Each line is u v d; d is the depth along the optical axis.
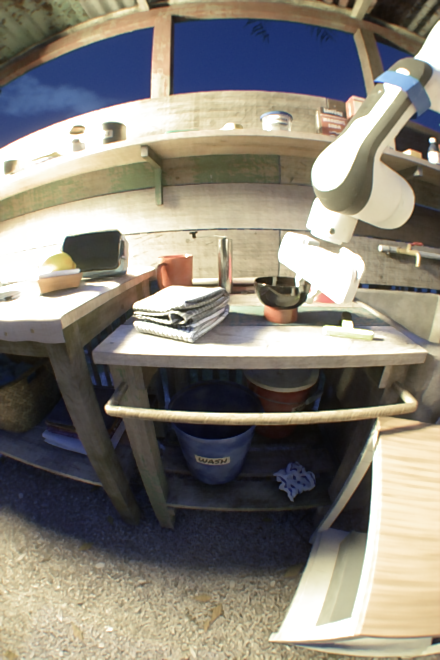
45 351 0.454
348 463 0.535
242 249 0.898
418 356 0.367
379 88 0.164
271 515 0.742
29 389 0.775
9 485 0.755
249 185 0.809
